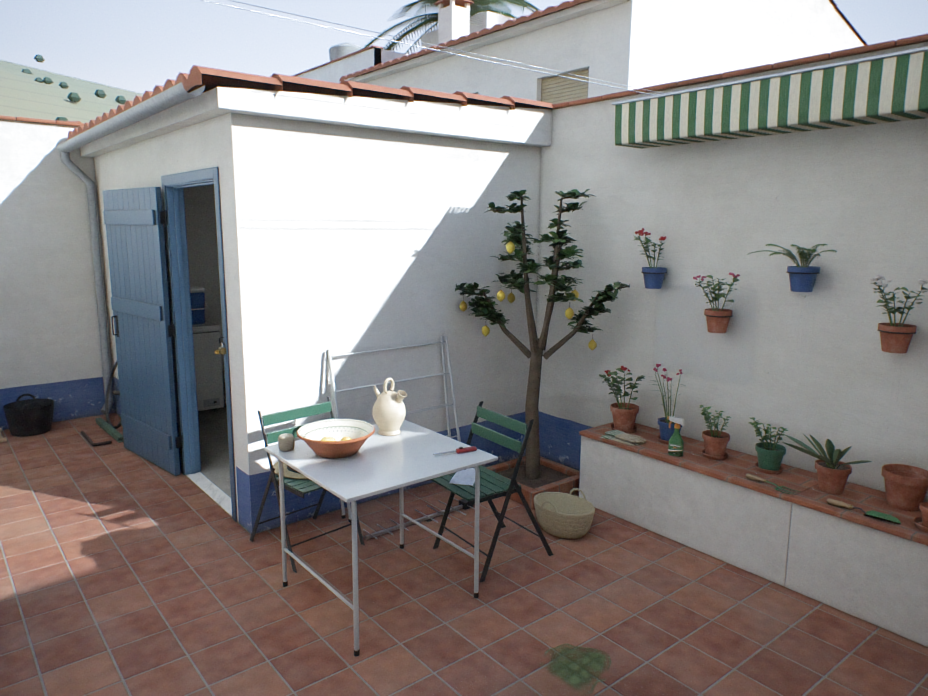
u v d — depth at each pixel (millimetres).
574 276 4836
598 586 3395
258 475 3911
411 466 3010
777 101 3302
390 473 2923
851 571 3152
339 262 4049
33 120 5721
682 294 4171
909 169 3180
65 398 6177
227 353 3923
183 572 3511
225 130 3616
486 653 2864
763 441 3641
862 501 3278
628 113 3968
